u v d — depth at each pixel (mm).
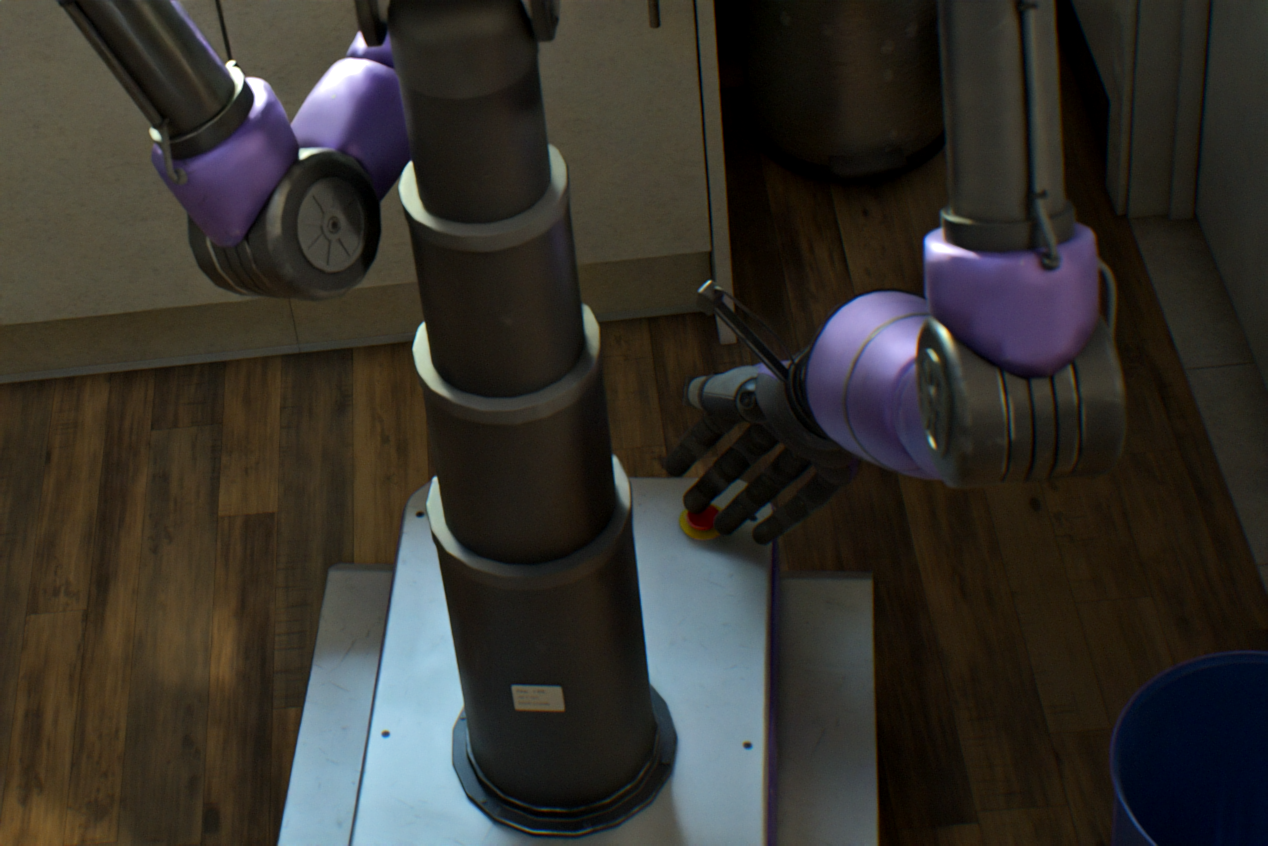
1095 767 2573
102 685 2866
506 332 1961
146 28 1879
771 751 2329
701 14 2826
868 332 1984
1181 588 2729
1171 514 2810
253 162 1921
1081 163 3278
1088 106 3333
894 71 3216
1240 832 2391
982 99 1644
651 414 3055
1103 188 3235
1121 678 2652
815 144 3303
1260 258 2880
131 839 2695
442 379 2031
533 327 1964
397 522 2986
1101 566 2769
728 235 3020
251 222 1942
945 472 1708
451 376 2017
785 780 2416
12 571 3024
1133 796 2302
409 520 2605
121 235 3043
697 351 3125
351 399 3158
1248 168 2888
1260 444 2867
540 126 1894
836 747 2436
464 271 1928
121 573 2993
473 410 2003
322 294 1961
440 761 2364
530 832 2282
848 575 2618
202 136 1916
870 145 3282
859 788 2396
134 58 1888
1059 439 1661
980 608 2752
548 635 2139
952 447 1682
